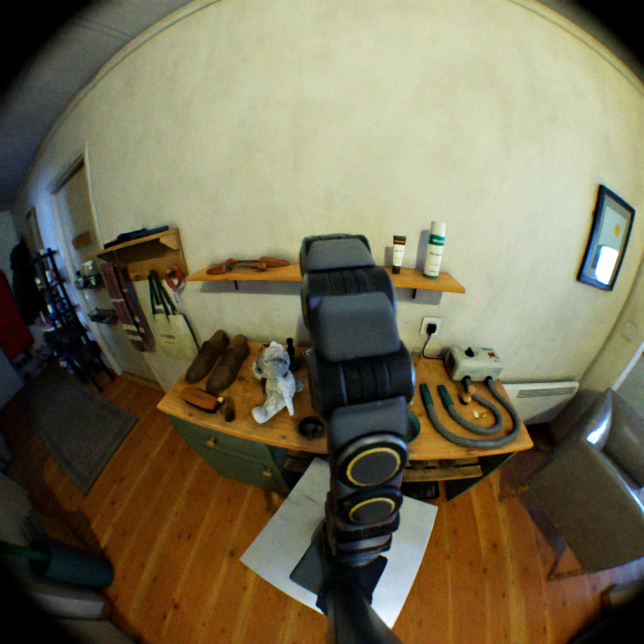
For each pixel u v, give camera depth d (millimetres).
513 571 419
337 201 646
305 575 207
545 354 825
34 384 1147
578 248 524
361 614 73
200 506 831
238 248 776
